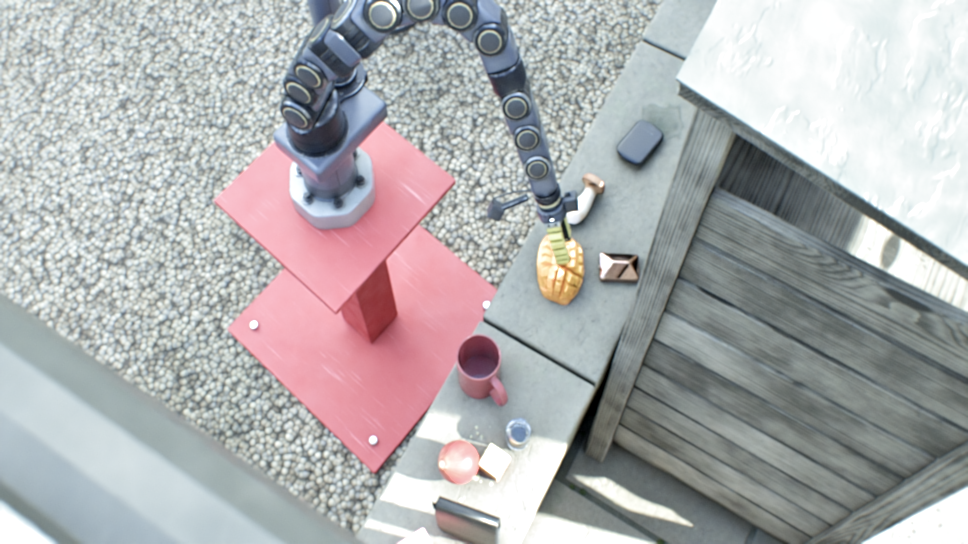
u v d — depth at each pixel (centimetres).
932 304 102.6
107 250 228.2
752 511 184.1
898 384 118.3
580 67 247.6
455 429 158.1
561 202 142.1
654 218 174.7
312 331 215.6
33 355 37.3
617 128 183.7
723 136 97.3
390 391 208.6
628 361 157.1
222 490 34.6
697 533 203.8
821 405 134.1
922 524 203.1
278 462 203.8
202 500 34.0
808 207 121.7
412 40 253.4
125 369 214.4
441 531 150.8
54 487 34.2
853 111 87.7
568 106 242.3
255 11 259.7
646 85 188.0
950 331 103.8
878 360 116.5
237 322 217.2
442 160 236.3
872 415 128.1
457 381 161.9
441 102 244.2
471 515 136.0
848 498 153.8
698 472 184.2
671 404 165.0
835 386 127.6
